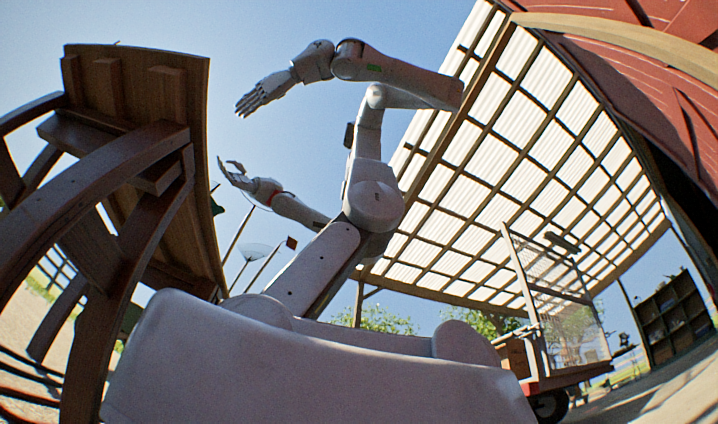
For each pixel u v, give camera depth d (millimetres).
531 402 1619
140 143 282
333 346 199
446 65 2040
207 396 119
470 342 351
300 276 429
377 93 750
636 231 3333
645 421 387
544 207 3086
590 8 626
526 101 2170
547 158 2581
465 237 3520
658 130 1042
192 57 320
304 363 173
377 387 180
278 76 512
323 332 337
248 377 144
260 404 133
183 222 610
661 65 461
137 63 301
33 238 87
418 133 2535
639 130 1412
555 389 1555
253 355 159
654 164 1998
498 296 4640
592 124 2062
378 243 609
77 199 157
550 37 1397
